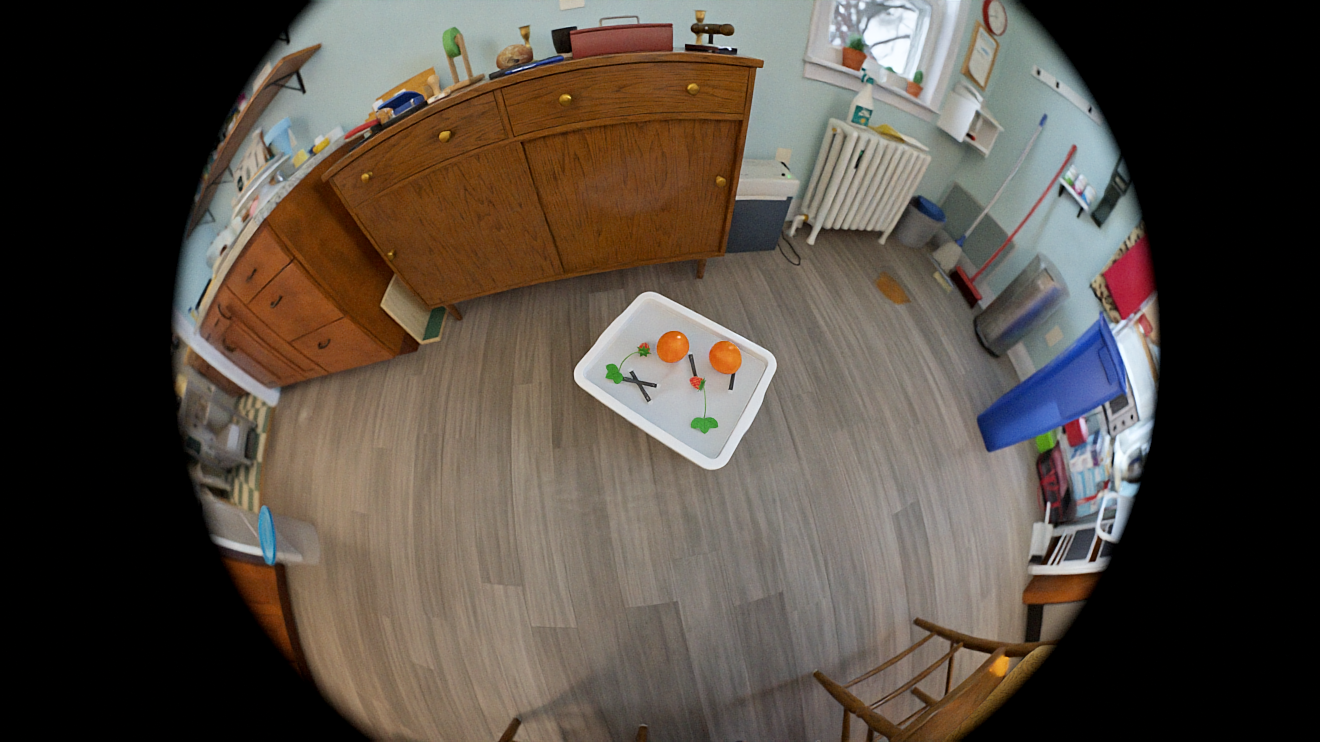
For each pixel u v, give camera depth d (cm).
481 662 41.2
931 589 48.7
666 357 69.6
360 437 76.9
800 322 106.7
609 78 46.2
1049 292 52.7
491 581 58.3
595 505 73.8
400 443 78.3
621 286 115.7
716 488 76.5
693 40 63.9
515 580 59.7
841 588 56.9
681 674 45.9
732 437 62.1
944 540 57.6
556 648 48.9
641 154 67.0
